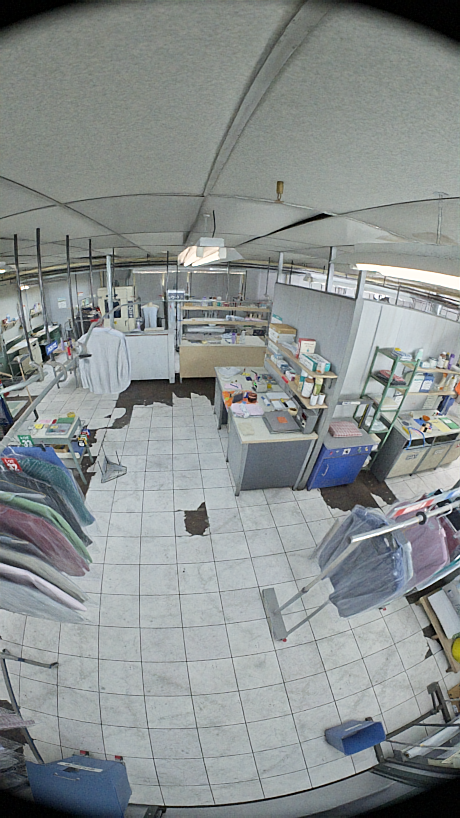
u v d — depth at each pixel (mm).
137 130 273
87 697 819
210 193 807
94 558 2027
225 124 282
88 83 97
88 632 1364
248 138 338
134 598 1727
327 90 122
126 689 962
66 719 569
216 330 6794
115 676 1052
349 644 1300
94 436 3706
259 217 1209
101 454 3359
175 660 1254
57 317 6901
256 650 1350
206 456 3457
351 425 2771
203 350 5067
